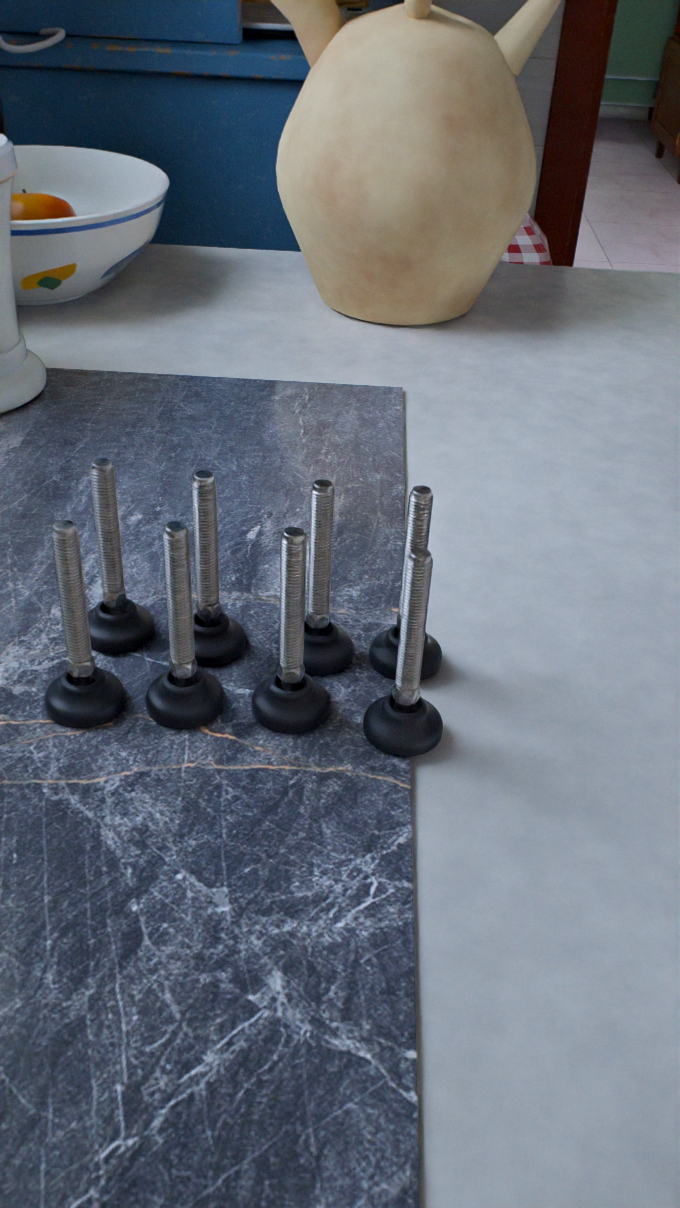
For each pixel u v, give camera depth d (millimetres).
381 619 507
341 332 807
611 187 4174
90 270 787
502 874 388
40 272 766
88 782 413
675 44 4250
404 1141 304
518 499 612
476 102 724
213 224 1220
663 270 3368
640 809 418
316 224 769
